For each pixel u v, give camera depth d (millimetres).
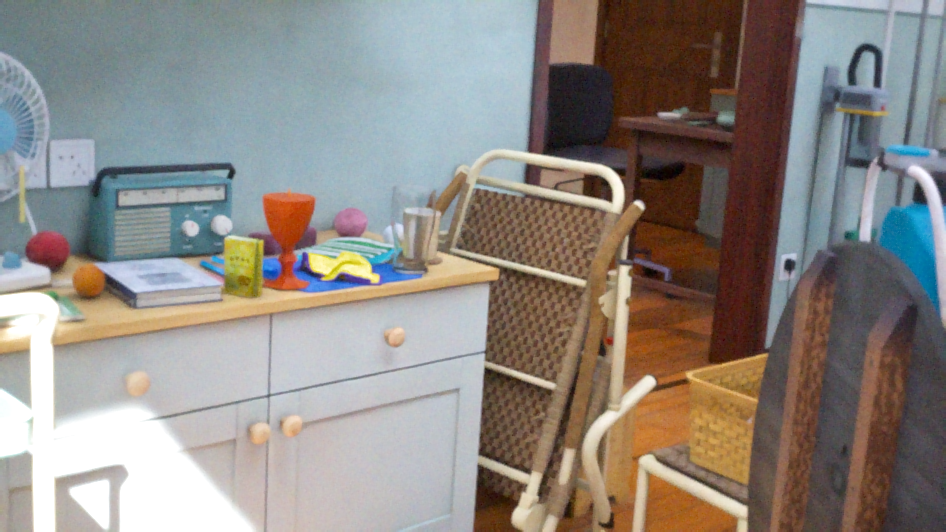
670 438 3195
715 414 2158
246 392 1930
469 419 2306
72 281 1848
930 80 4271
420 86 2639
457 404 2283
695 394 2193
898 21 4030
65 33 2064
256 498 1987
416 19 2593
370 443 2148
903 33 4070
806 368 1340
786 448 1368
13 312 1144
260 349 1932
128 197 2078
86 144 2121
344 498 2131
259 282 1926
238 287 1927
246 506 1976
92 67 2110
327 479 2094
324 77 2456
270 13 2338
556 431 2370
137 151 2201
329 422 2071
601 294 2339
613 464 2700
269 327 1936
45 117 1908
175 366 1829
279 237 1983
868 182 3252
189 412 1869
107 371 1751
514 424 2498
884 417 1121
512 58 2816
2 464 1667
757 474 1575
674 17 6373
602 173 2440
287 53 2383
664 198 6538
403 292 2103
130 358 1772
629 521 2647
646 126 4155
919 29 3953
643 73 6575
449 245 2650
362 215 2433
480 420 2502
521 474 2390
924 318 1083
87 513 1781
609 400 2405
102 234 2080
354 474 2136
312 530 2094
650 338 4196
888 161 3067
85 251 2170
